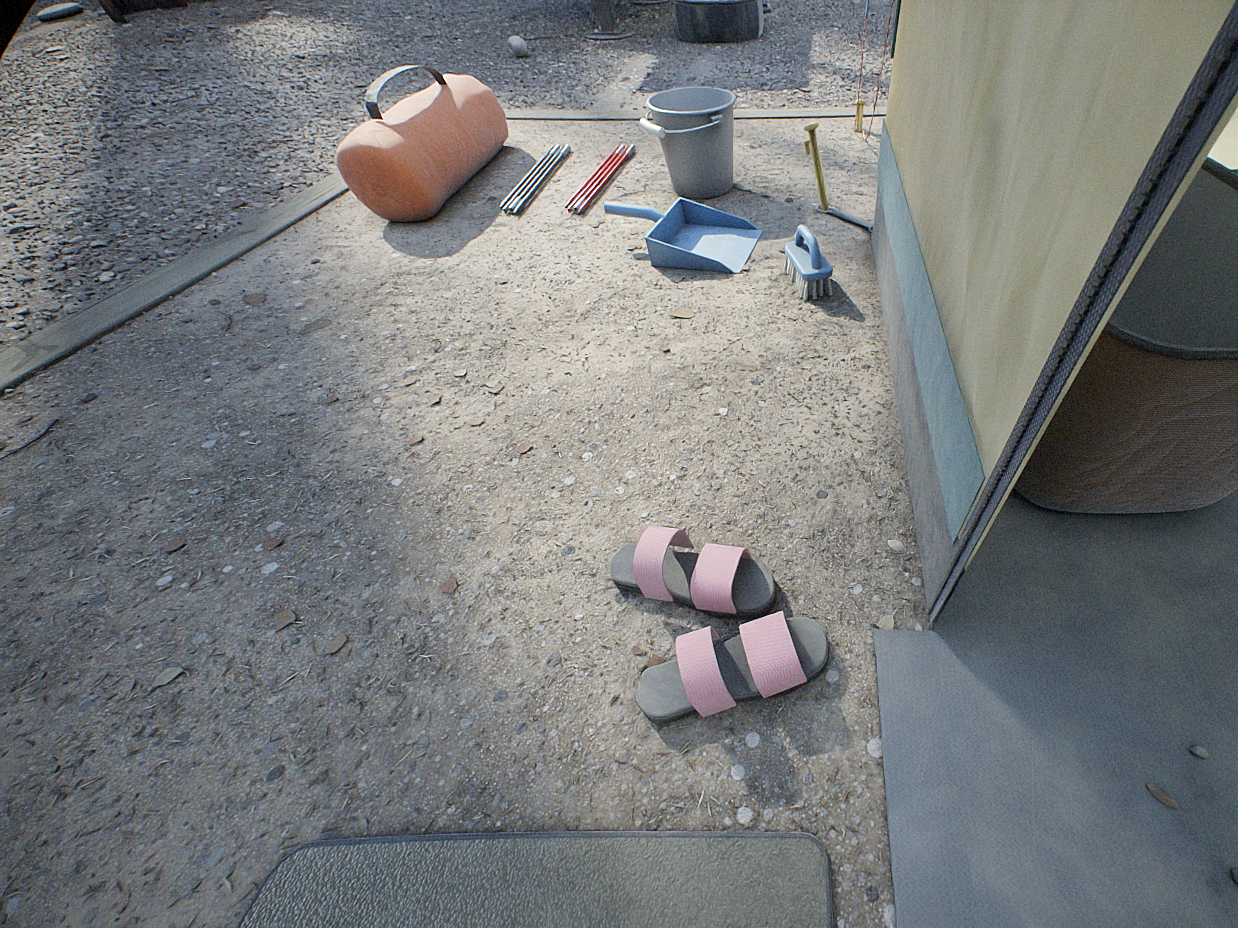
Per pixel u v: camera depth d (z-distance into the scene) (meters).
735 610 0.493
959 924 0.357
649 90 1.866
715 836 0.391
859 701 0.457
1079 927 0.356
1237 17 0.154
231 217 1.157
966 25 0.415
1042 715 0.442
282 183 1.296
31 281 0.980
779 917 0.360
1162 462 0.484
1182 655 0.474
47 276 0.987
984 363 0.362
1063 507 0.557
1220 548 0.547
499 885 0.376
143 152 1.409
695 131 1.080
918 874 0.374
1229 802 0.401
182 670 0.495
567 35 2.474
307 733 0.454
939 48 0.513
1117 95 0.206
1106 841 0.385
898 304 0.713
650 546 0.482
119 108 1.630
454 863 0.386
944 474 0.440
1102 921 0.358
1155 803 0.400
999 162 0.350
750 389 0.745
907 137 0.666
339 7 2.821
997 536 0.564
